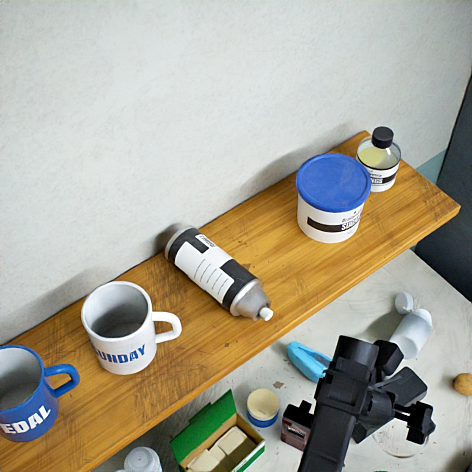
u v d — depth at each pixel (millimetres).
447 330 1450
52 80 682
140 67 742
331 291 943
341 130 1089
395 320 1465
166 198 921
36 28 633
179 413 1348
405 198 1040
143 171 856
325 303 943
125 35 702
